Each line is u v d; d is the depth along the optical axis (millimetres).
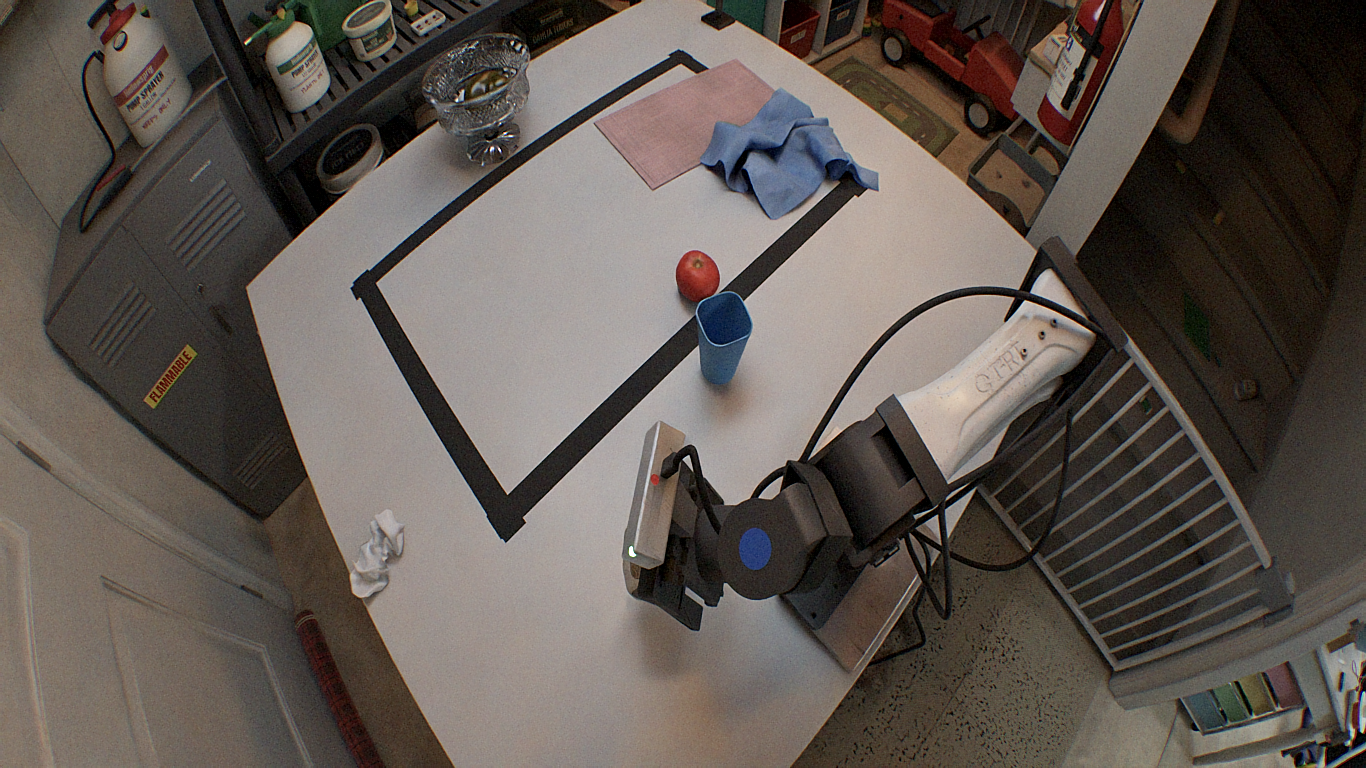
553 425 708
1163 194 1058
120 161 736
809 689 575
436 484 676
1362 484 385
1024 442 320
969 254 829
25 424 448
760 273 803
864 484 370
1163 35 475
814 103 981
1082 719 1165
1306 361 747
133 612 633
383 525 629
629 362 744
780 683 579
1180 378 1086
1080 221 816
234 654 917
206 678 766
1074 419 1003
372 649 1308
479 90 798
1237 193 920
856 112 975
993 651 1275
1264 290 874
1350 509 415
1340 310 595
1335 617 387
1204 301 1065
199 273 866
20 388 459
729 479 677
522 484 676
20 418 435
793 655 591
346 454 693
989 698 1226
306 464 687
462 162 922
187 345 922
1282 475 758
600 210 858
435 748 1213
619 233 837
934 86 2299
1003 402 342
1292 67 643
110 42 526
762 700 572
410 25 1034
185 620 795
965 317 775
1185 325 1030
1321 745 701
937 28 2140
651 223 845
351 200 901
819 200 868
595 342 757
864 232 840
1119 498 1241
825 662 586
